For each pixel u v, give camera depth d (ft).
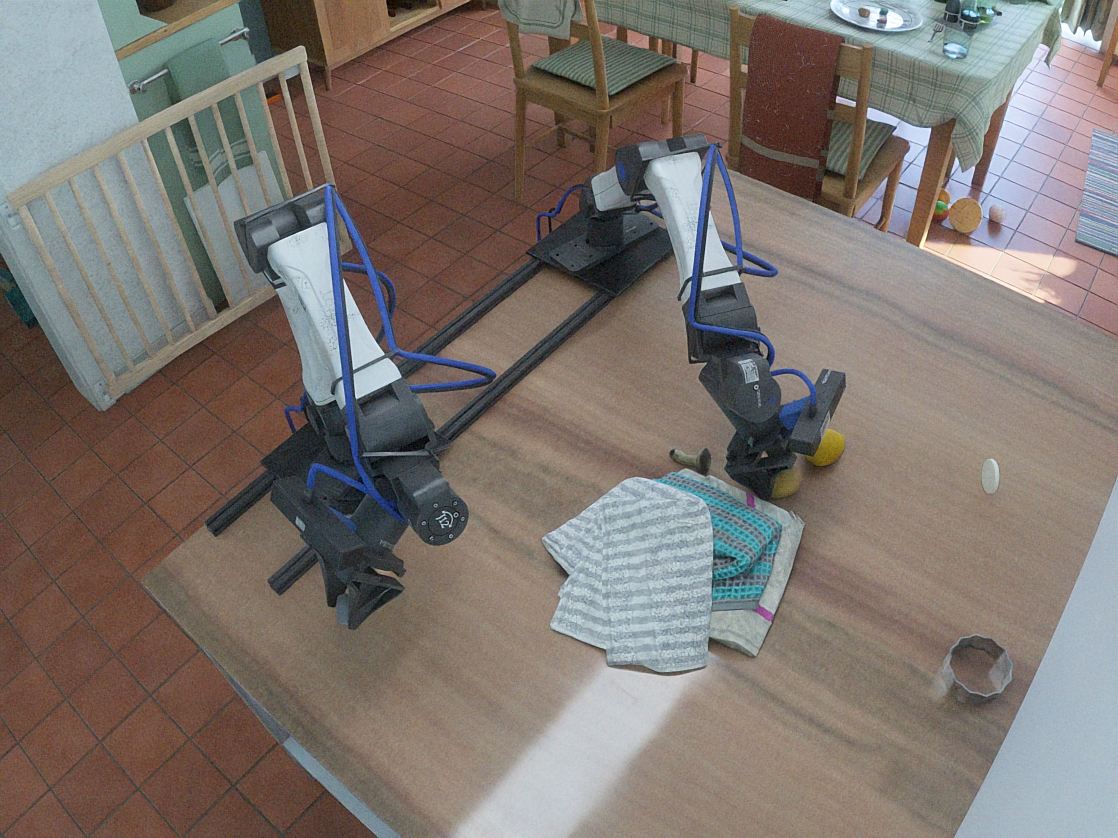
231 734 5.742
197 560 3.731
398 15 12.401
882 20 7.152
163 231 7.567
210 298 8.697
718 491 3.638
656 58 8.585
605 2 8.415
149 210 7.340
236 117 7.606
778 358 4.398
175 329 8.143
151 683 6.005
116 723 5.789
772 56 6.241
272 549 3.759
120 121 6.683
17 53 5.657
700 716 3.179
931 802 2.886
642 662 3.293
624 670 3.322
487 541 3.747
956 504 3.748
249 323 8.590
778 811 2.918
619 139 10.550
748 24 6.339
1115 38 10.936
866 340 4.461
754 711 3.179
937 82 6.703
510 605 3.535
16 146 6.023
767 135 6.728
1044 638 3.278
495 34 12.826
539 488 3.923
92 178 6.723
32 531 6.958
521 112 8.900
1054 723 2.341
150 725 5.783
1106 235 9.034
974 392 4.188
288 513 2.829
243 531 3.828
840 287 4.747
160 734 5.738
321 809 5.384
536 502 3.873
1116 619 2.288
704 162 5.627
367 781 3.059
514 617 3.497
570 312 4.691
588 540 3.649
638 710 3.209
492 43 12.607
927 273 4.808
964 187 9.705
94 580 6.614
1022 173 9.915
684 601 3.332
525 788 3.027
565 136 10.323
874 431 4.052
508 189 9.912
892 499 3.787
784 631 3.394
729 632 3.308
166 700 5.915
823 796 2.941
